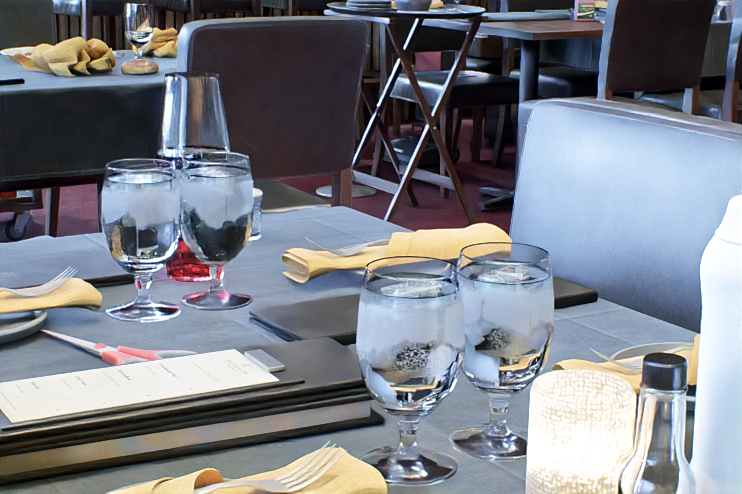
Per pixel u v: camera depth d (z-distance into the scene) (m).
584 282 1.793
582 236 1.798
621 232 1.737
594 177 1.783
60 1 6.534
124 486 1.043
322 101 3.235
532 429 0.982
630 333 1.448
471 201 5.822
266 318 1.432
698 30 5.020
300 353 1.231
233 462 1.092
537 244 1.873
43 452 1.056
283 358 1.216
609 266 1.754
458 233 1.690
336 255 1.629
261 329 1.438
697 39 5.035
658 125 1.707
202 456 1.103
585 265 1.792
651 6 4.862
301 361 1.209
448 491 1.045
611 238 1.751
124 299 1.538
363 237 1.850
